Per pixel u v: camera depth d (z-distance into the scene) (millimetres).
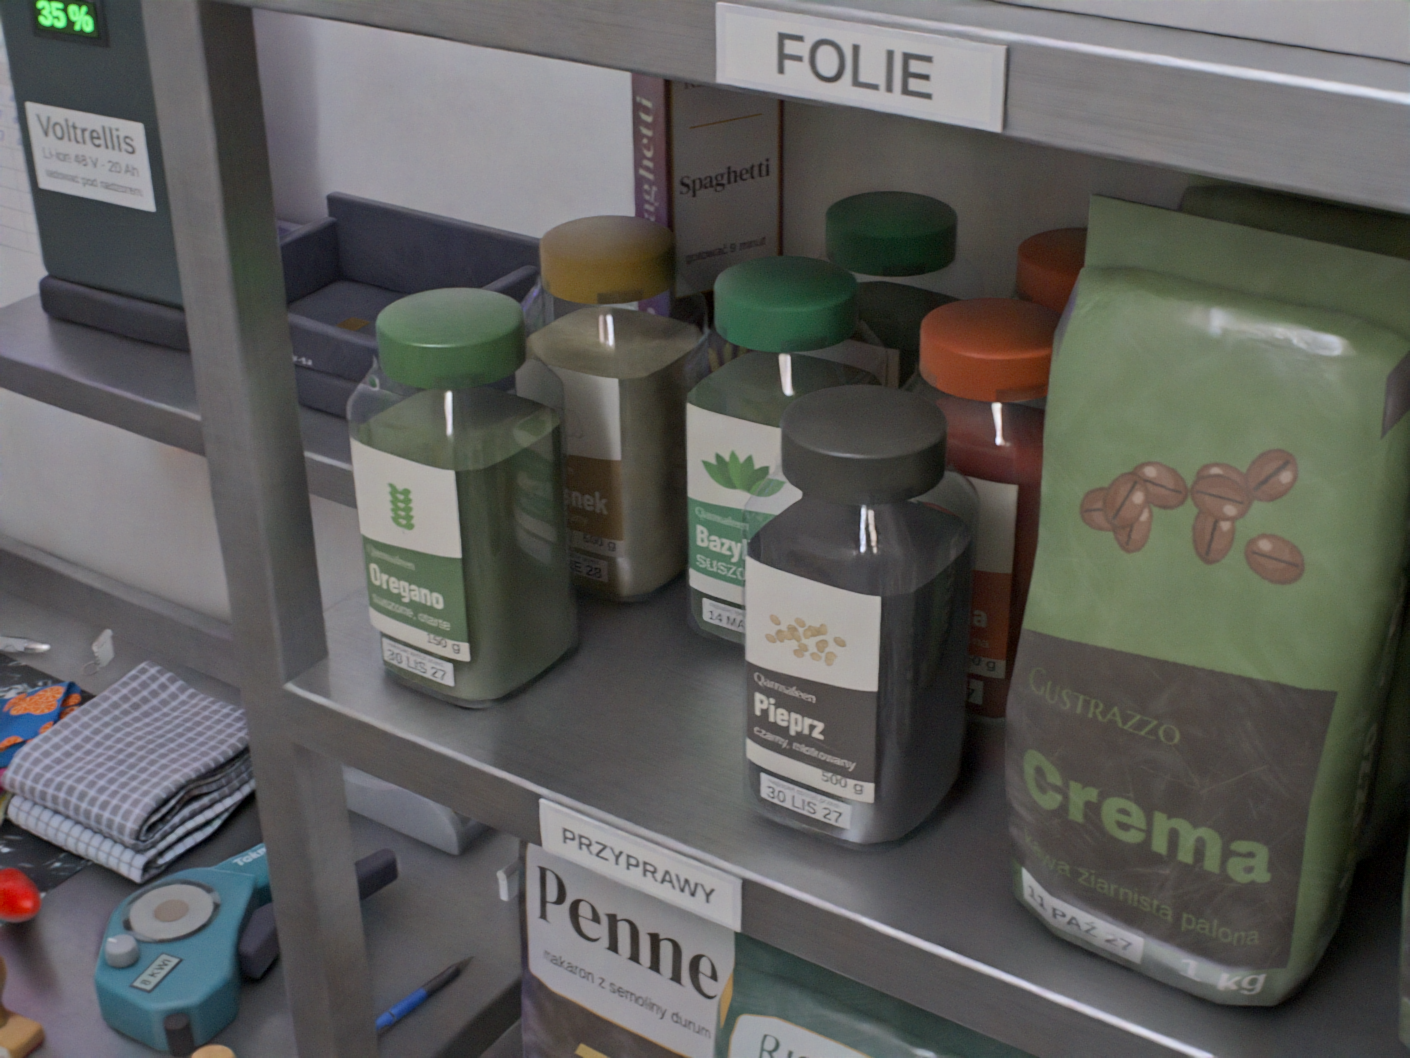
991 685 929
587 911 1134
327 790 1031
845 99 661
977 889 836
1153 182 1104
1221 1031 759
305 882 1043
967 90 634
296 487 951
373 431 934
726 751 927
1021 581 903
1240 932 740
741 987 962
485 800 928
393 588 947
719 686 975
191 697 1644
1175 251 687
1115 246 700
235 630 985
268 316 905
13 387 1379
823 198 1231
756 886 848
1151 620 714
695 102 1039
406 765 951
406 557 932
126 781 1525
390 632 962
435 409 952
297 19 1420
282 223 1501
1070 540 726
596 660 997
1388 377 647
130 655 1817
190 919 1425
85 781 1525
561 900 1144
